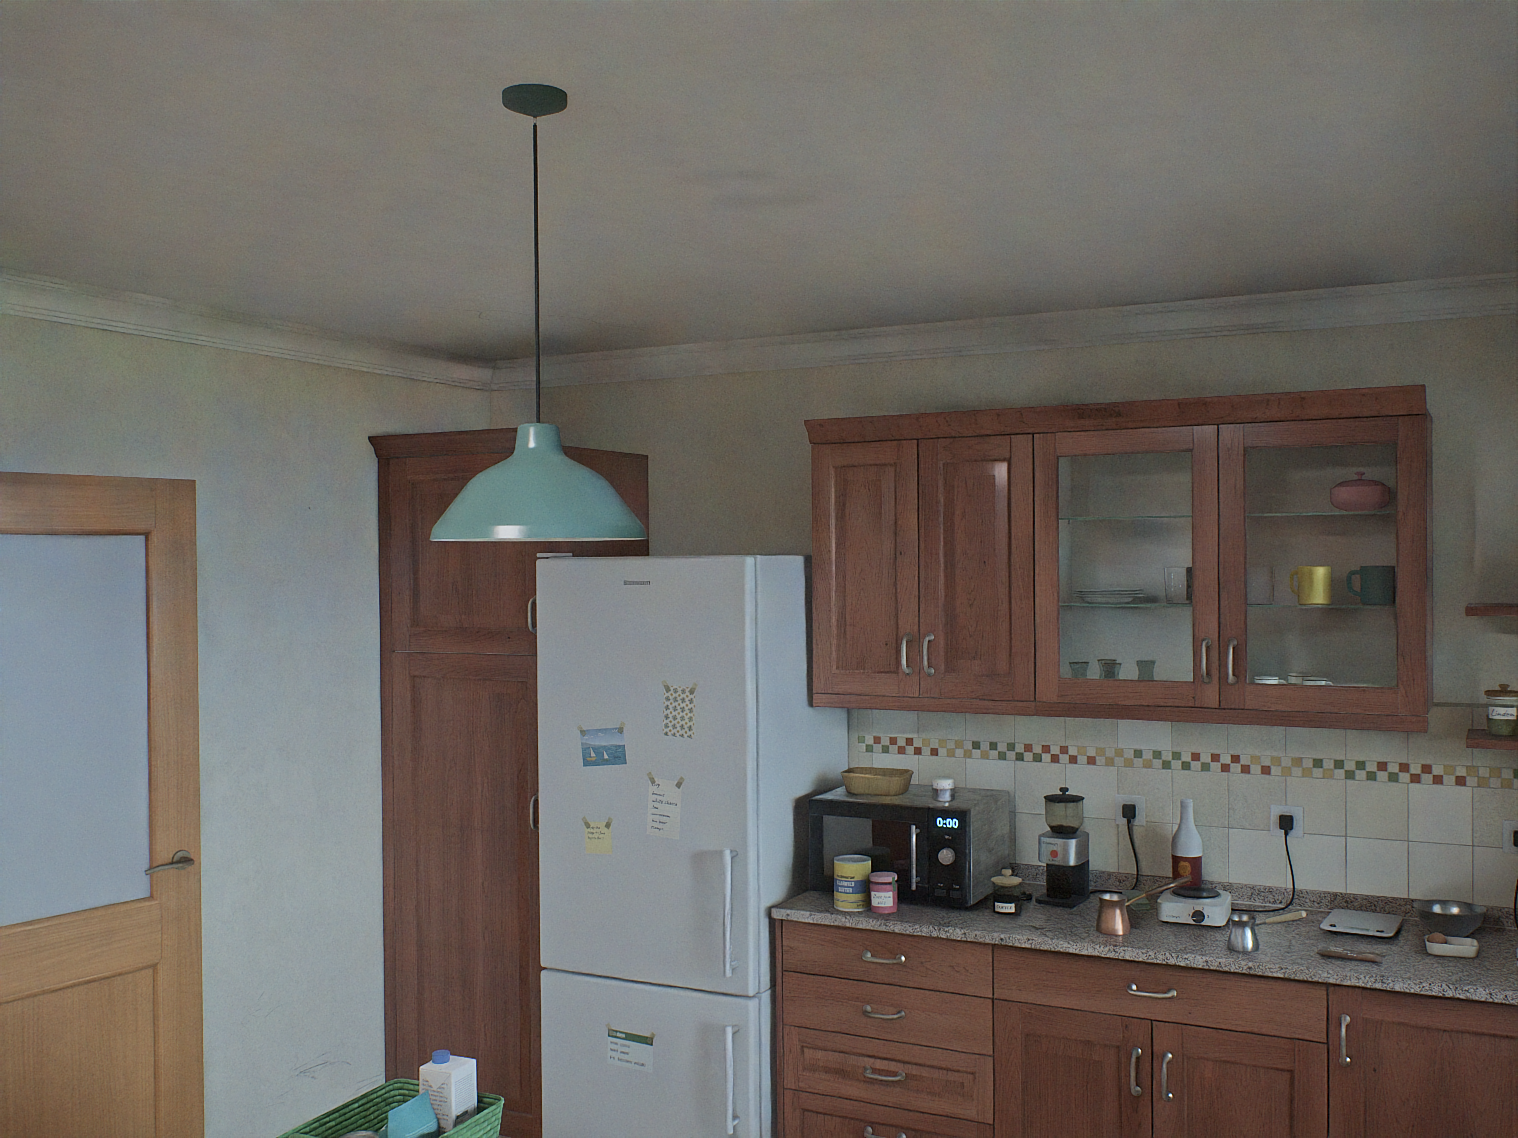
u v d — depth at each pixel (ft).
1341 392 11.468
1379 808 12.484
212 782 13.162
